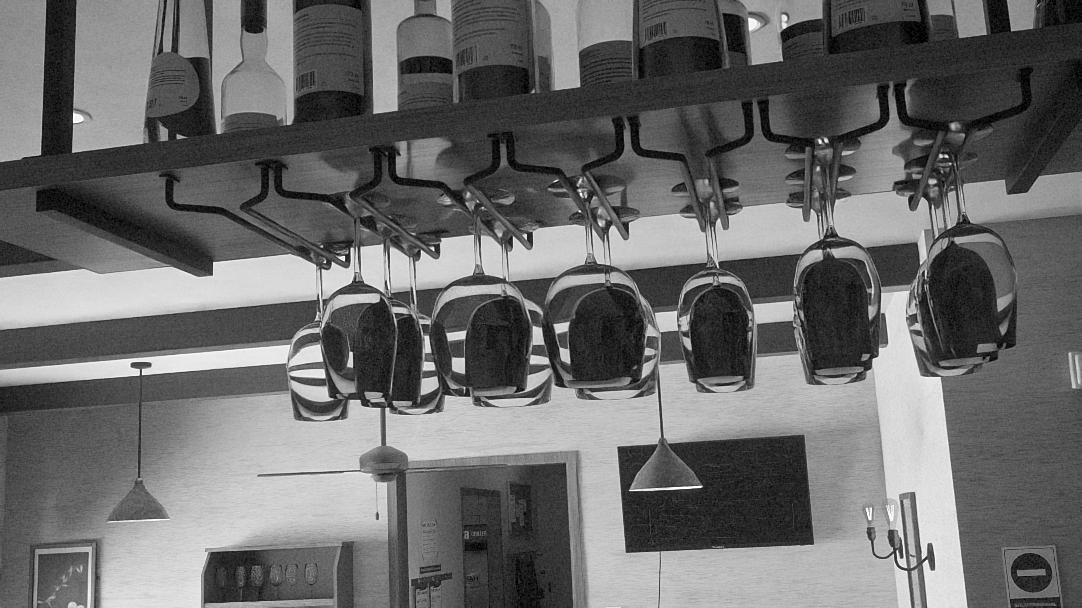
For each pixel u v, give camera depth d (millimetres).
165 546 6628
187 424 6733
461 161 1121
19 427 6972
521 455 6255
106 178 1119
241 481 6596
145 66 2085
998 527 3387
